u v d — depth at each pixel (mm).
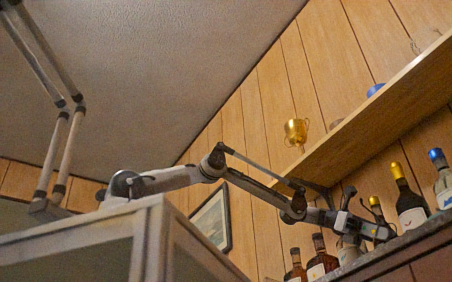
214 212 2194
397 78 1079
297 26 2061
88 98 2501
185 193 2679
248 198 1953
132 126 2714
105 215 568
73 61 2279
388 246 752
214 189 2313
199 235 630
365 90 1471
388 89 1102
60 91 2447
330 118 1596
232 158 2236
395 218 1187
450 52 1012
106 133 2757
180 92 2495
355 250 1098
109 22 2097
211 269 642
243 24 2141
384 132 1241
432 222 690
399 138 1268
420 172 1162
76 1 1998
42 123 2655
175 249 566
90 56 2257
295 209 1064
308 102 1763
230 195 2122
